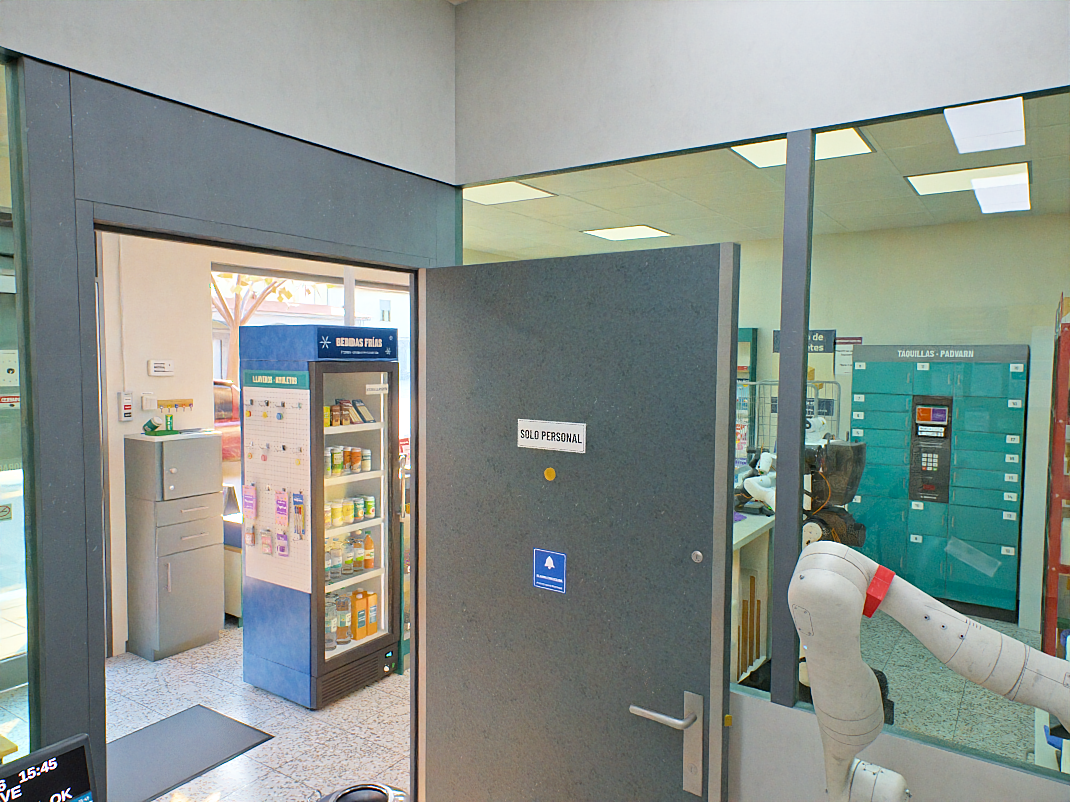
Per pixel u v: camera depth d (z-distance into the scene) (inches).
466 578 78.79
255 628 156.33
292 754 133.19
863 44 60.72
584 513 69.65
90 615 54.44
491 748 77.81
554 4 76.64
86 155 52.91
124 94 54.90
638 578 66.59
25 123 49.91
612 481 67.70
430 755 83.16
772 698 67.41
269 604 153.32
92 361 53.75
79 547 53.59
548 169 77.98
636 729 67.45
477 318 76.24
